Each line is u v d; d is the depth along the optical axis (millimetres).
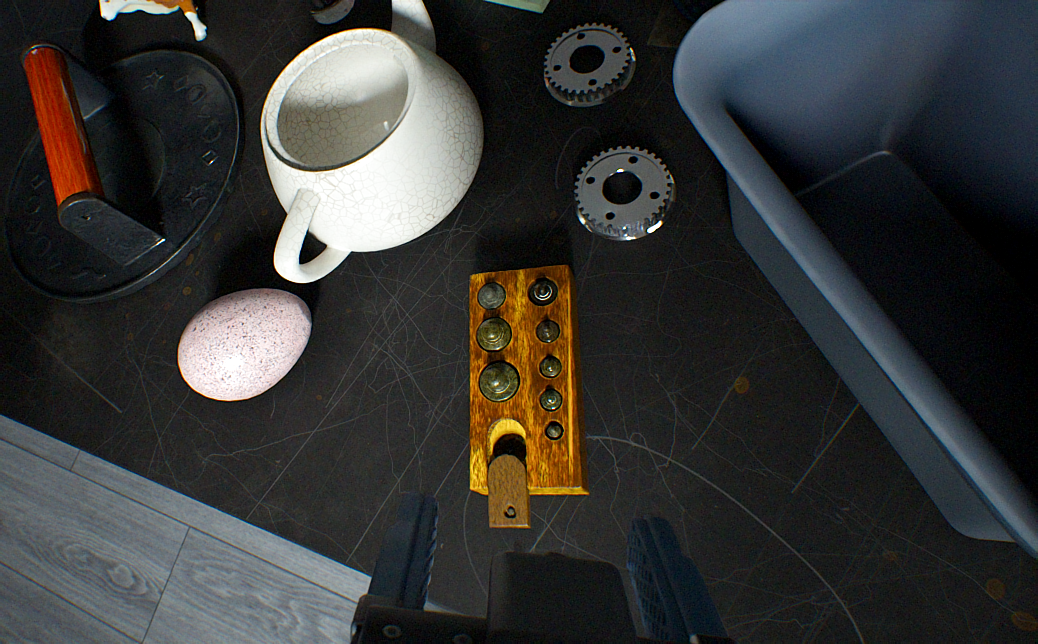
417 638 149
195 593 1195
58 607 1276
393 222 393
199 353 392
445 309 414
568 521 348
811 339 341
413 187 384
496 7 487
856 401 325
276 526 399
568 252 401
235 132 512
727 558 319
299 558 1156
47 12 916
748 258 366
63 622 1261
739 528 322
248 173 508
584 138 425
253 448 423
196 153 525
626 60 422
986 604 283
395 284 432
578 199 398
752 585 312
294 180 389
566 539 345
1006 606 281
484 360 369
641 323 372
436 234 435
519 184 429
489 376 354
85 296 502
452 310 412
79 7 944
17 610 1303
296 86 442
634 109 421
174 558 1233
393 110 473
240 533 1209
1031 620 277
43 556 1328
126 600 1235
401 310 424
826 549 308
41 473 1403
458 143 392
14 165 604
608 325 378
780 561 312
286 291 418
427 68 387
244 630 1142
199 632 1167
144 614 1213
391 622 154
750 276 362
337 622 1097
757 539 318
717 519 326
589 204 396
